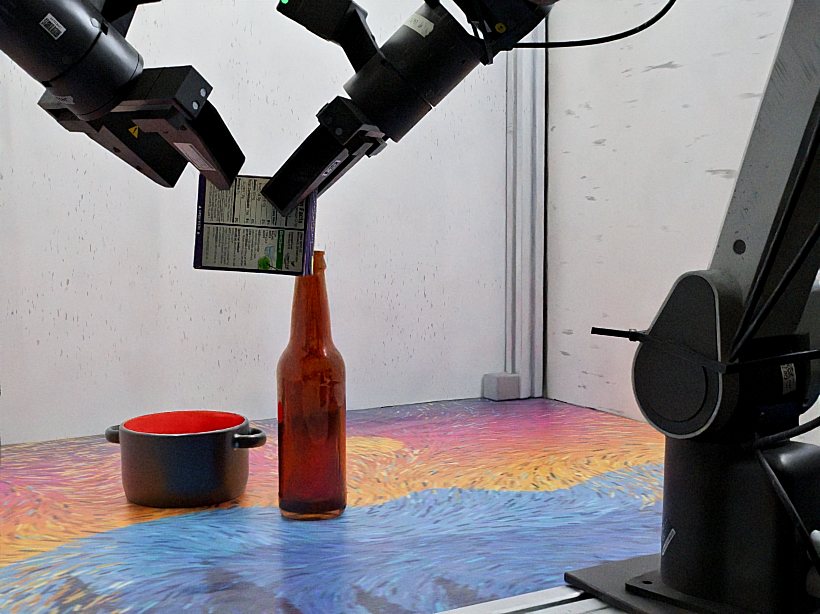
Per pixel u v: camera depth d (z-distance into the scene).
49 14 0.571
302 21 0.691
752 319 0.516
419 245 1.405
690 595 0.542
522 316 1.441
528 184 1.430
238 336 1.286
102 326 1.206
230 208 0.734
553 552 0.769
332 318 1.350
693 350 0.519
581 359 1.395
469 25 1.416
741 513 0.523
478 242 1.448
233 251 0.736
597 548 0.778
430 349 1.428
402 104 0.698
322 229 1.335
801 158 0.486
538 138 1.432
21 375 1.161
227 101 1.258
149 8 1.203
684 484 0.543
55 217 1.168
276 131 1.291
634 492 0.941
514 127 1.441
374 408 1.381
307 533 0.819
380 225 1.371
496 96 1.443
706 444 0.532
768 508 0.512
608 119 1.324
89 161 1.184
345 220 1.346
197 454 0.887
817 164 0.490
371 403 1.384
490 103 1.440
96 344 1.203
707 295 0.510
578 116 1.377
